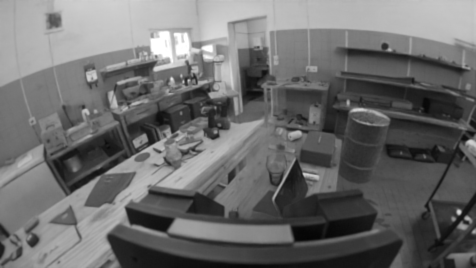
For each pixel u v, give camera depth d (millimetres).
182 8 2922
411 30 1592
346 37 2174
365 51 2114
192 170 773
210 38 3410
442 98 1622
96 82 1854
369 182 1617
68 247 343
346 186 1640
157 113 2954
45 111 1266
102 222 504
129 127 2487
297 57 2712
